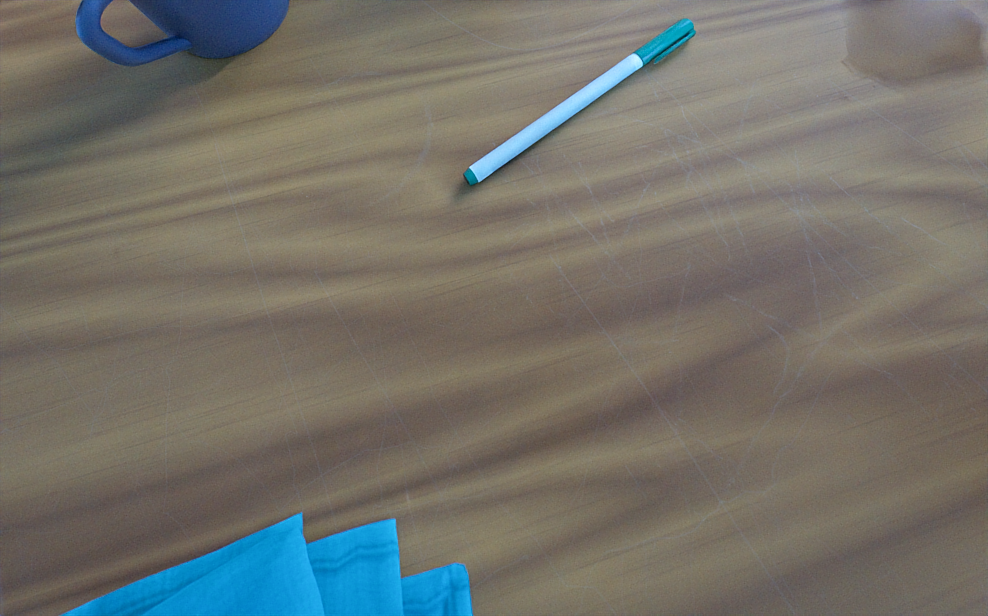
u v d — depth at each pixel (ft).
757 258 0.727
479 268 0.746
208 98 0.974
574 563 0.551
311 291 0.744
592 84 0.898
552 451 0.611
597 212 0.784
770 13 1.001
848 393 0.624
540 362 0.668
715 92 0.900
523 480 0.596
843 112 0.858
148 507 0.606
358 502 0.595
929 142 0.814
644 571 0.543
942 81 0.880
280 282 0.755
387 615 0.527
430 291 0.732
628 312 0.696
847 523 0.554
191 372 0.691
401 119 0.914
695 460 0.596
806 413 0.615
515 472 0.601
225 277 0.765
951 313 0.667
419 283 0.740
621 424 0.622
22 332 0.738
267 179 0.860
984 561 0.529
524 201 0.804
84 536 0.594
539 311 0.705
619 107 0.896
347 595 0.536
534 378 0.657
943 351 0.643
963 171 0.781
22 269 0.795
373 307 0.724
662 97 0.902
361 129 0.907
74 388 0.689
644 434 0.614
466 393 0.653
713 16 1.007
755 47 0.954
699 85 0.911
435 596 0.539
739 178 0.801
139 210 0.842
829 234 0.739
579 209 0.789
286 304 0.735
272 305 0.736
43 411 0.675
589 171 0.826
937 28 0.949
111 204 0.852
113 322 0.737
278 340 0.707
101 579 0.571
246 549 0.569
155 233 0.816
